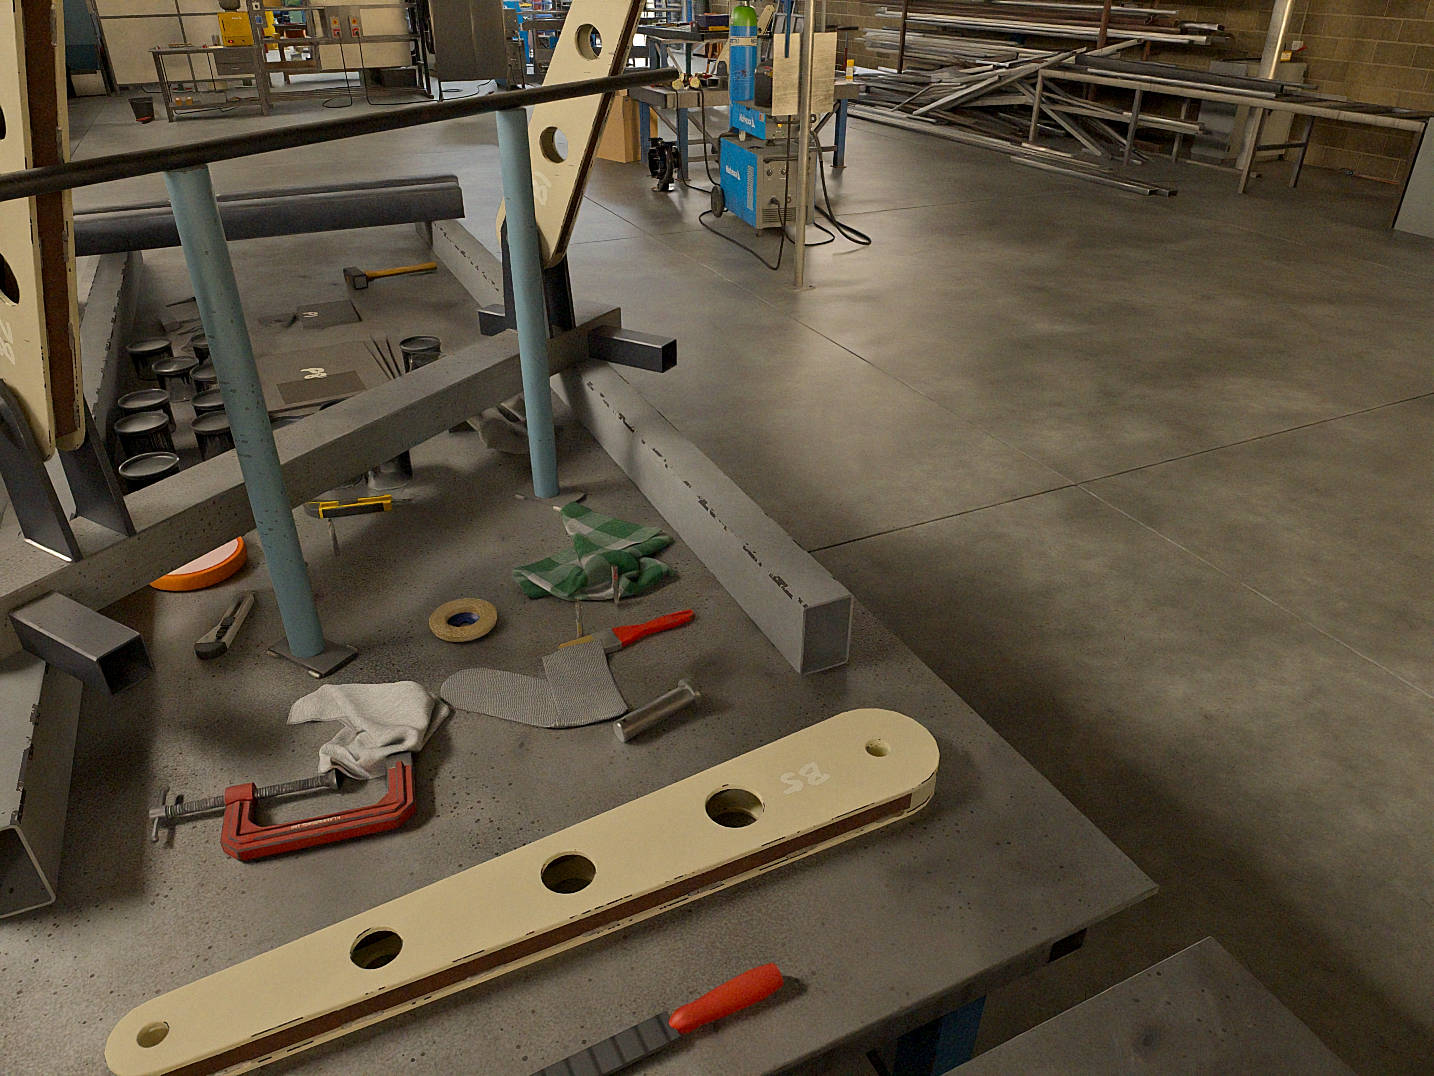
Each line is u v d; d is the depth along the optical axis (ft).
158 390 6.871
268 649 4.676
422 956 3.082
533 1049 2.975
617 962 3.240
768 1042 2.998
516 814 3.804
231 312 3.786
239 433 4.017
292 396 7.229
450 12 44.001
